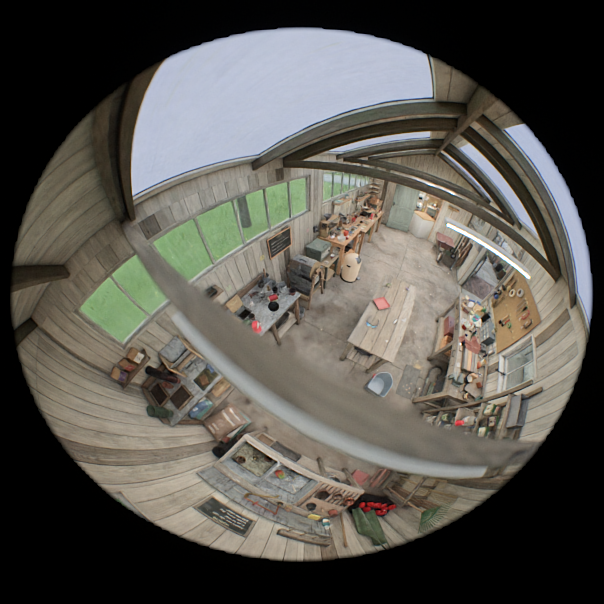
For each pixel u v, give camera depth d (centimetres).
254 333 16.8
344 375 231.0
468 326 166.2
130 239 38.0
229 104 31.3
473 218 319.1
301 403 12.2
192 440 112.2
